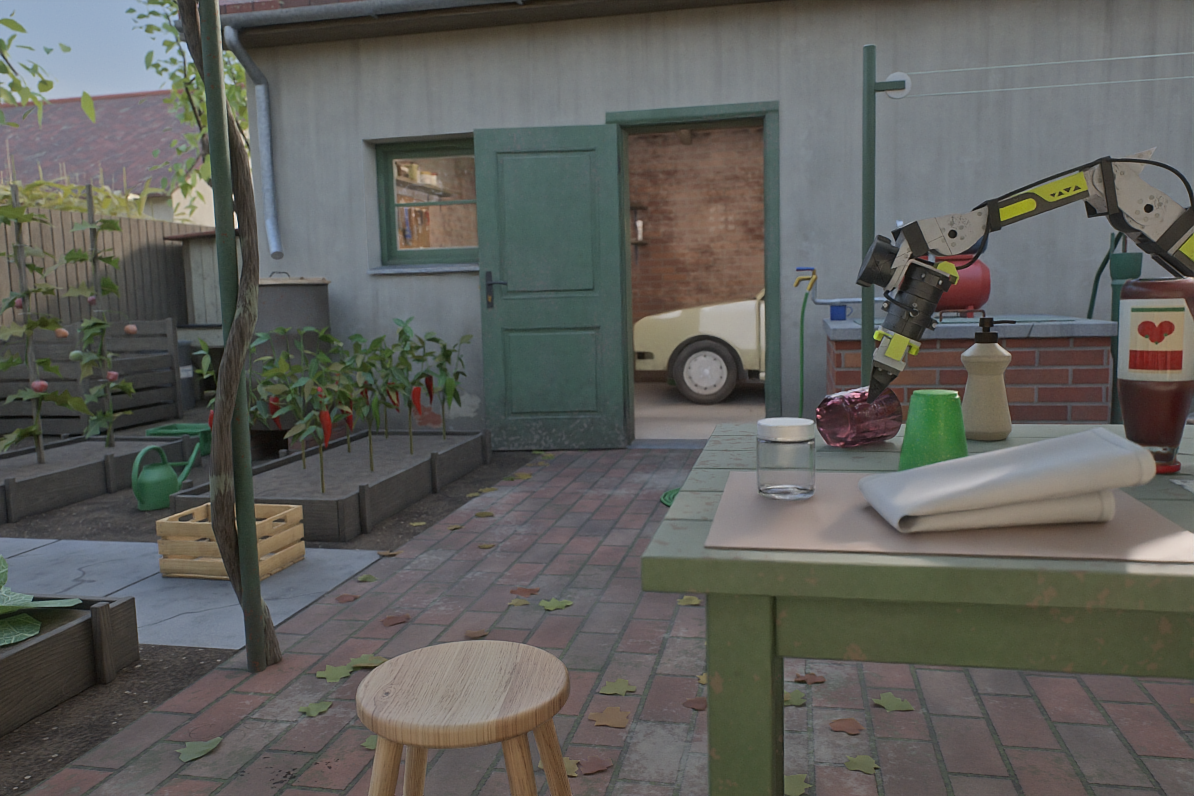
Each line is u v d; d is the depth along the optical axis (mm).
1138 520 851
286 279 5577
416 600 2982
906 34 5188
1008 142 5144
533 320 5654
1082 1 4987
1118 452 821
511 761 1176
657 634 2629
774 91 5370
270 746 2030
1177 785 1775
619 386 5683
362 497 3826
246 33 5685
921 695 2193
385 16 5490
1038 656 795
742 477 1094
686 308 7783
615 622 2734
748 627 825
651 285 9761
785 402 5565
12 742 2081
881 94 5251
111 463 4809
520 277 5631
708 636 835
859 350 3992
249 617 2418
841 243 5391
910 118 5234
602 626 2704
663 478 4816
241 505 2384
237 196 2335
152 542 3801
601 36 5538
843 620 827
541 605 2896
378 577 3239
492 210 5587
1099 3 4972
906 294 1275
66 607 2553
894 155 5275
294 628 2757
